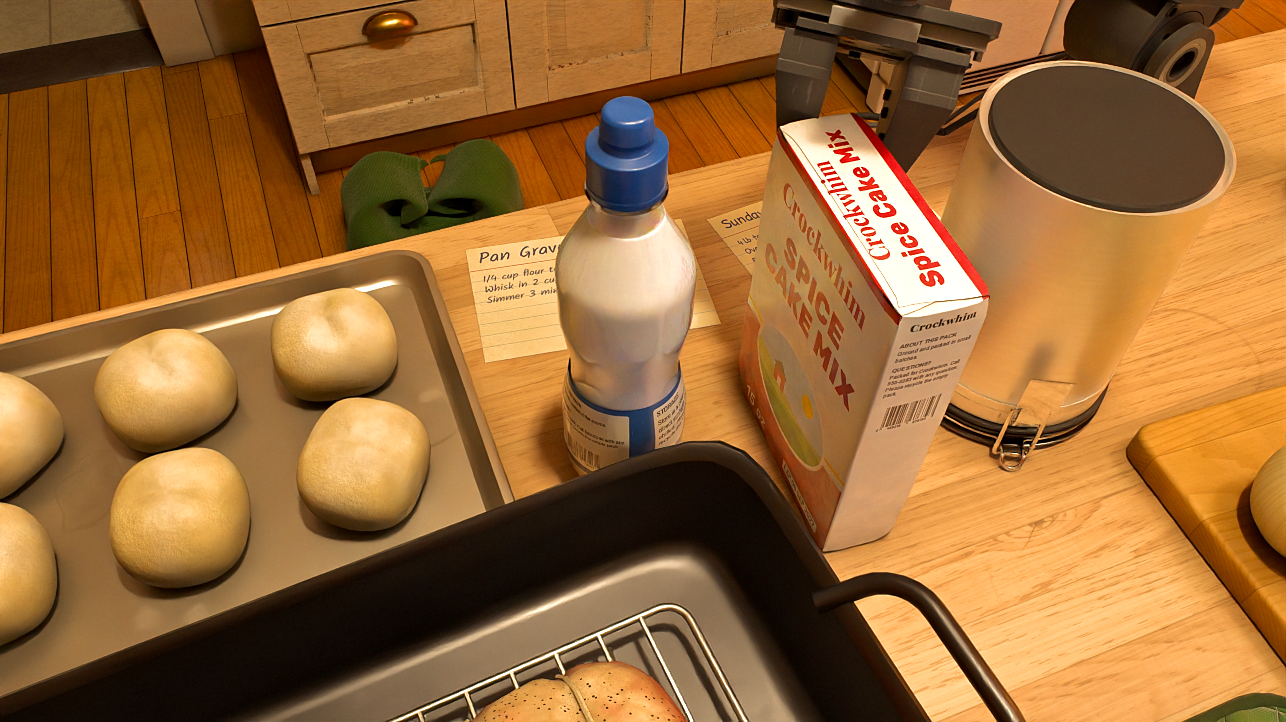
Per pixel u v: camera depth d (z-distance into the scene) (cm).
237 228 199.5
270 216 202.0
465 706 46.8
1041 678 48.8
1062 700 48.1
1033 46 221.3
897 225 41.5
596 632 46.8
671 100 230.1
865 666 41.8
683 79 228.8
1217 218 70.7
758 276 52.2
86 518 53.1
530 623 49.6
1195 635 50.4
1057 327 49.8
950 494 55.4
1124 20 62.1
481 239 67.7
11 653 48.2
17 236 196.7
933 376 41.9
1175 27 61.7
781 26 46.9
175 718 44.2
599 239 42.1
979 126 48.0
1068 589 51.9
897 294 38.9
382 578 44.3
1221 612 51.2
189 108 224.1
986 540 53.6
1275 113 78.9
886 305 38.8
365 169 189.0
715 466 48.1
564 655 48.5
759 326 53.8
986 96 49.3
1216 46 84.9
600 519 48.6
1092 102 48.9
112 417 53.0
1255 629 50.7
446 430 57.3
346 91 189.4
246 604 42.0
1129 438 58.2
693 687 47.7
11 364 58.8
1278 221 70.7
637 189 39.7
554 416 58.3
